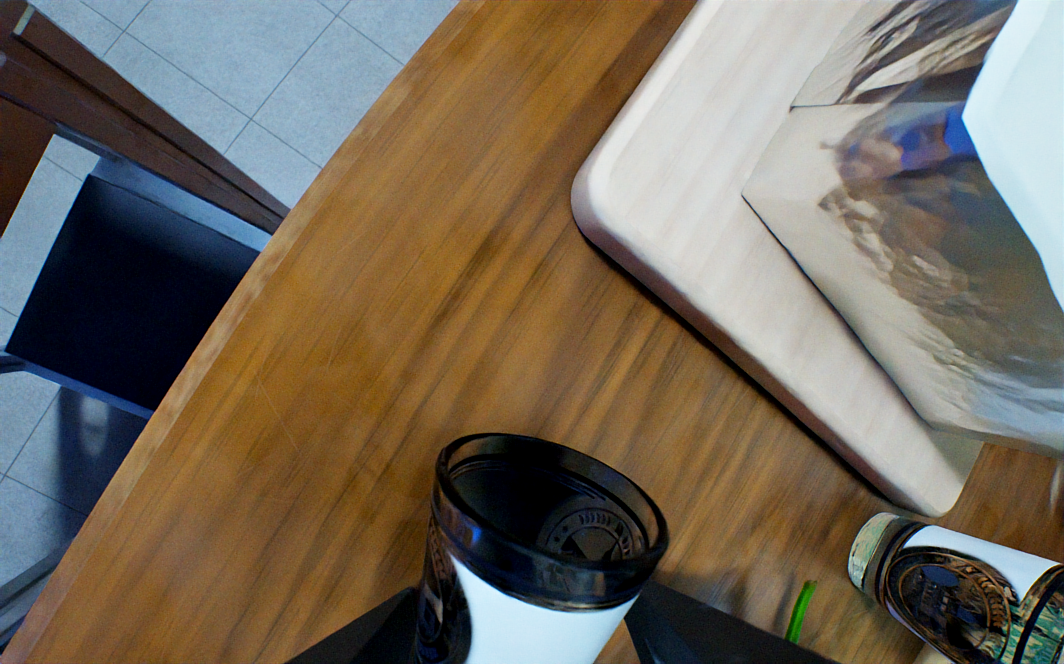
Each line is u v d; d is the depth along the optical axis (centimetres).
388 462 9.9
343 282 9.3
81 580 8.2
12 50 14.3
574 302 10.8
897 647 16.1
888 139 6.4
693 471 12.2
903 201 7.0
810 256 10.0
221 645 9.1
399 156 9.4
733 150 9.8
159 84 78.8
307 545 9.5
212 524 8.9
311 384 9.3
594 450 11.3
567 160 10.5
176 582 8.8
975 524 17.0
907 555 12.7
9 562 77.2
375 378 9.7
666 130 9.3
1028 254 6.1
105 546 8.3
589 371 11.1
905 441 12.5
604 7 10.4
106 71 17.9
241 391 8.9
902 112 6.4
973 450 13.7
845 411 11.6
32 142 16.3
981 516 17.1
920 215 7.0
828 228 8.8
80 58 16.4
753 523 13.1
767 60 10.0
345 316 9.4
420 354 9.9
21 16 13.7
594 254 10.9
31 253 75.0
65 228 57.2
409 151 9.5
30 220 74.5
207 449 8.8
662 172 9.3
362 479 9.7
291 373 9.2
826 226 8.8
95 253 58.6
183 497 8.7
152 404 62.3
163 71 78.8
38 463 77.7
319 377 9.3
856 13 10.6
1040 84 5.5
